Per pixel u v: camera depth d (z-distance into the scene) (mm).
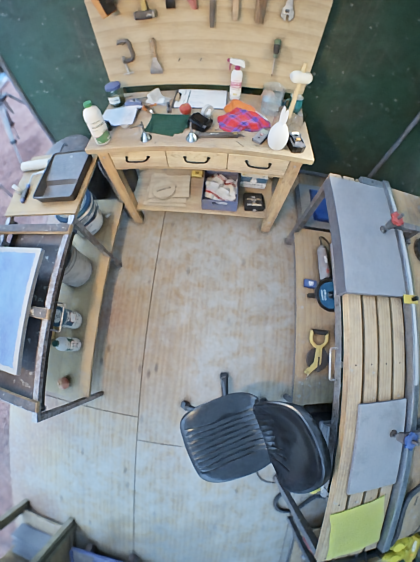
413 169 1212
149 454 1377
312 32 714
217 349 1597
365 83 982
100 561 913
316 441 662
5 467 1251
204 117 989
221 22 738
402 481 593
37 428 1385
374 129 1290
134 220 1827
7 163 2160
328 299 1388
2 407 1412
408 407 706
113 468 1332
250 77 1032
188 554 1116
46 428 1392
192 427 1041
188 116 1052
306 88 1134
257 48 856
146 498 1270
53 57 914
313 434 673
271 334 1626
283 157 1010
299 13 637
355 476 640
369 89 1011
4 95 1453
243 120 1026
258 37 796
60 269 984
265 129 1014
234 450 1028
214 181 1685
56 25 721
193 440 1024
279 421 830
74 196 1029
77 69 1036
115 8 629
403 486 585
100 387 1506
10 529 1047
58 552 856
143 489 1292
